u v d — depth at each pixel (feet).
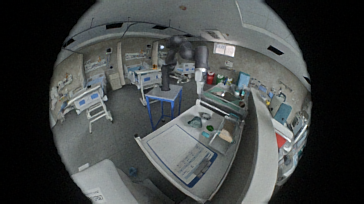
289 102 4.103
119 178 0.528
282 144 0.940
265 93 7.763
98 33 3.012
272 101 1.732
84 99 3.043
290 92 3.658
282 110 1.074
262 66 6.794
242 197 0.200
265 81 7.231
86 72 5.101
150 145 1.216
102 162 0.588
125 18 3.048
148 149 1.157
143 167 2.717
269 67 5.906
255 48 5.779
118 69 9.236
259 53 6.276
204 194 0.569
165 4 2.169
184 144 1.298
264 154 0.518
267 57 5.508
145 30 7.553
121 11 1.601
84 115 4.264
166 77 2.933
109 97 7.635
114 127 4.322
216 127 1.686
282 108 1.067
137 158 3.038
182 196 1.745
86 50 3.660
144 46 10.632
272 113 1.553
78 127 2.887
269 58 5.300
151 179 2.297
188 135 1.471
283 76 4.261
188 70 11.004
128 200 0.288
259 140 0.734
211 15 3.060
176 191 1.950
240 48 8.167
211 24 4.588
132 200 0.313
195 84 12.684
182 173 0.863
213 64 12.582
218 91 3.019
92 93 3.554
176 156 1.097
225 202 0.348
